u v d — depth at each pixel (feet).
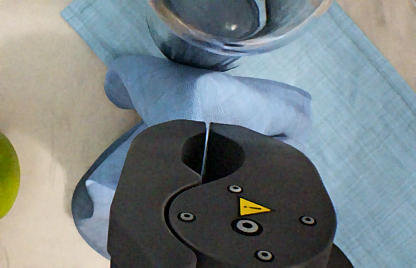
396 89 1.198
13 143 1.365
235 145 0.621
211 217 0.452
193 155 0.662
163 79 1.005
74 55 1.338
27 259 1.361
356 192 1.216
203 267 0.407
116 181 1.123
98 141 1.328
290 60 1.243
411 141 1.192
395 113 1.199
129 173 0.527
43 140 1.352
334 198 1.225
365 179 1.212
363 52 1.212
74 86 1.338
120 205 0.468
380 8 1.207
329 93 1.227
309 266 0.394
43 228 1.353
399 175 1.197
